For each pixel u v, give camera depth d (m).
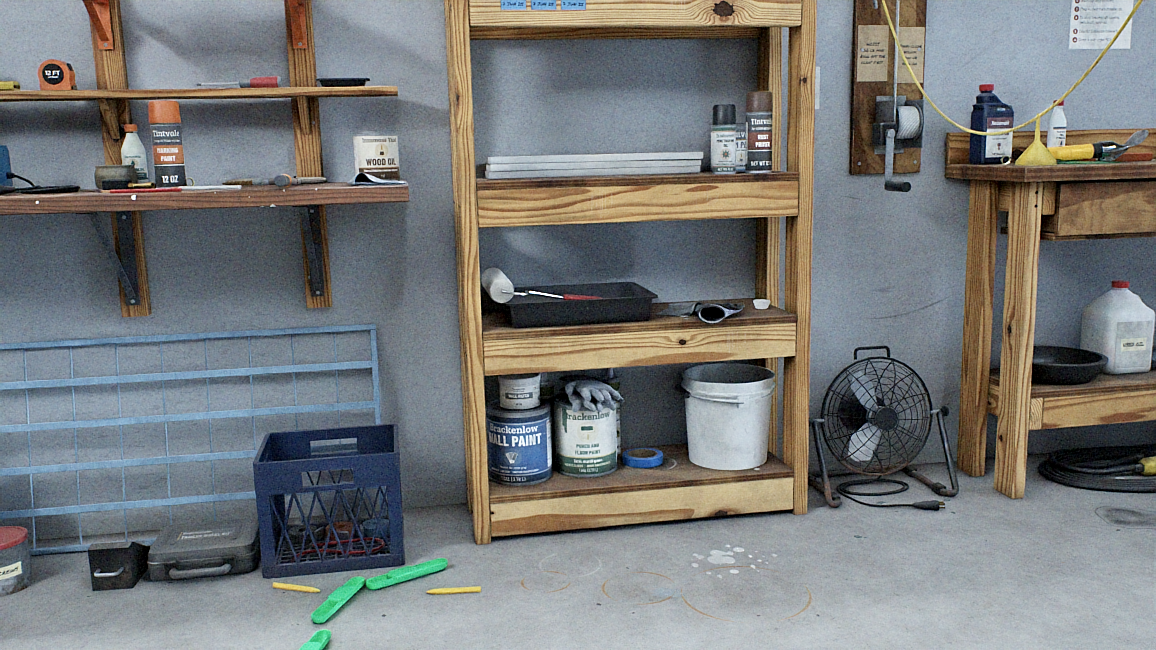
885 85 2.790
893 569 2.305
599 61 2.652
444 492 2.782
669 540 2.503
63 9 2.396
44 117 2.430
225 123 2.508
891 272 2.915
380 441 2.583
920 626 2.034
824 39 2.755
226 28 2.470
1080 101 2.930
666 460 2.734
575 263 2.736
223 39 2.473
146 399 2.590
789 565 2.340
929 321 2.965
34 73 2.409
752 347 2.544
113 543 2.294
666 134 2.720
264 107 2.518
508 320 2.552
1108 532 2.490
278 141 2.539
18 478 2.566
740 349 2.539
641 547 2.464
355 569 2.367
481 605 2.172
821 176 2.823
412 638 2.033
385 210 2.618
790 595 2.186
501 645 1.996
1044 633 1.994
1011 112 2.759
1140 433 3.170
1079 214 2.594
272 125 2.529
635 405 2.841
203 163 2.515
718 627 2.050
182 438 2.624
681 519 2.594
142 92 2.323
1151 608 2.088
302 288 2.613
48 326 2.515
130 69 2.446
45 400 2.544
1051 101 2.913
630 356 2.488
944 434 2.796
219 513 2.676
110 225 2.500
